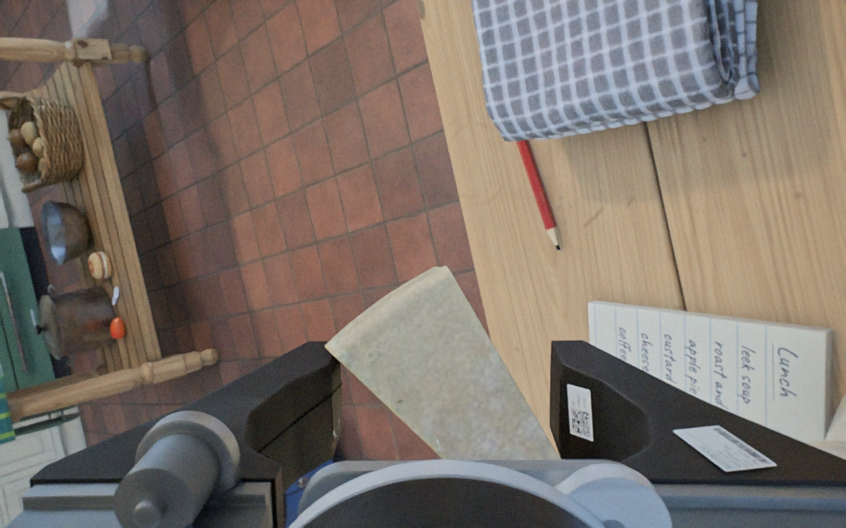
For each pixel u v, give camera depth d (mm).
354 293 1974
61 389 2305
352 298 1985
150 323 2501
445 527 79
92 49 2485
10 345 3803
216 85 2312
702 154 428
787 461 126
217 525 114
